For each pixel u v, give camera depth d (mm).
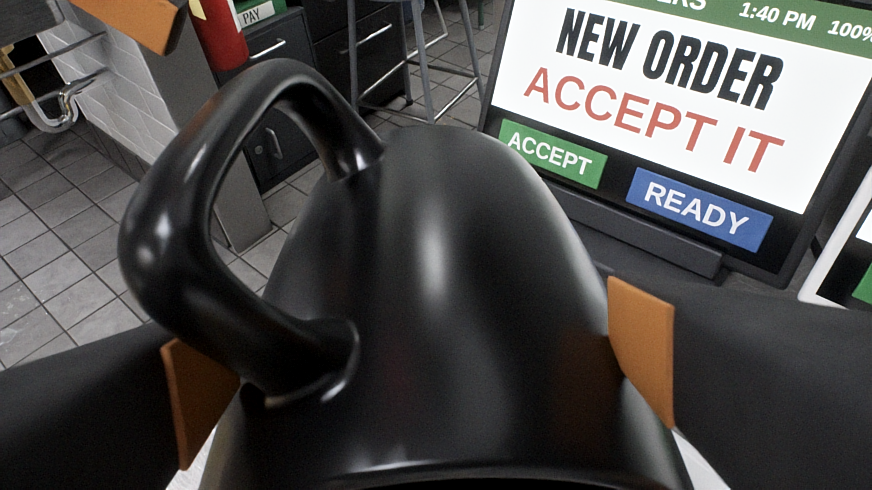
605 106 405
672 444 103
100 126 2053
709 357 72
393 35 2144
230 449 96
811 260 411
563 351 97
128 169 2117
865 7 308
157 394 77
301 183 2007
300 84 120
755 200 363
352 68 1880
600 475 83
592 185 424
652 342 87
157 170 80
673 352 82
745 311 72
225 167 84
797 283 397
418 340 93
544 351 95
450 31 2730
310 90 125
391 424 83
